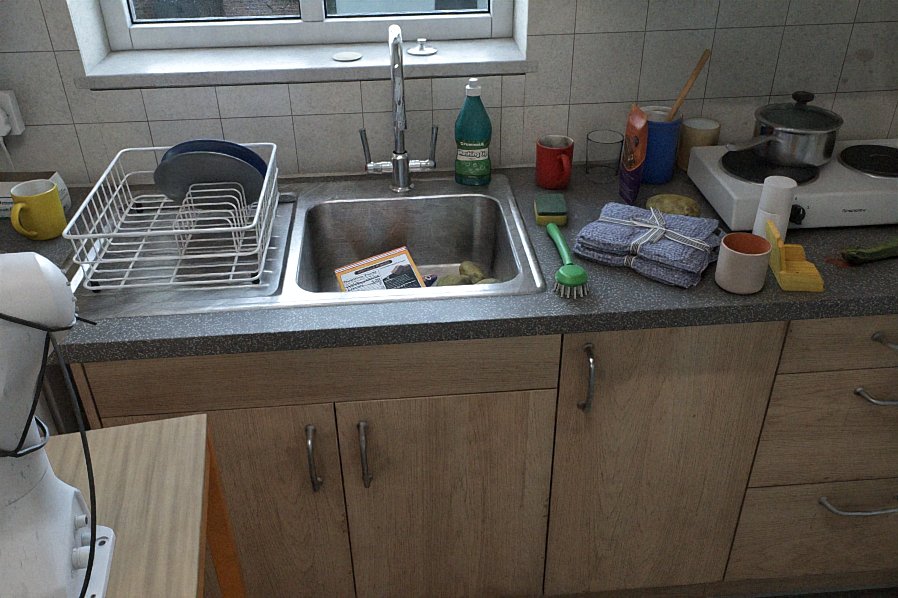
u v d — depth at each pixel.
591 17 1.649
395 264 1.575
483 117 1.641
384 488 1.522
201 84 1.653
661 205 1.558
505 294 1.347
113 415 1.374
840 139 1.845
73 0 1.581
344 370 1.366
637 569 1.714
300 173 1.775
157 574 0.929
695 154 1.677
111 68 1.664
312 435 1.416
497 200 1.658
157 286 1.394
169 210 1.643
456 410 1.435
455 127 1.663
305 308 1.321
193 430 1.138
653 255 1.369
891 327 1.418
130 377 1.335
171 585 0.916
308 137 1.733
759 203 1.433
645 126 1.522
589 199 1.660
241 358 1.334
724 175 1.571
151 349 1.262
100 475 1.065
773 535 1.692
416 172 1.790
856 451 1.578
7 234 1.558
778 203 1.399
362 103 1.703
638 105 1.759
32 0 1.542
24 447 0.833
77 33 1.591
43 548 0.851
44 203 1.499
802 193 1.497
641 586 1.746
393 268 1.566
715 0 1.652
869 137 1.849
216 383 1.357
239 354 1.330
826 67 1.750
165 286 1.394
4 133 1.615
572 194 1.682
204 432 1.134
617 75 1.719
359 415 1.422
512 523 1.605
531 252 1.464
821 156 1.565
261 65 1.672
